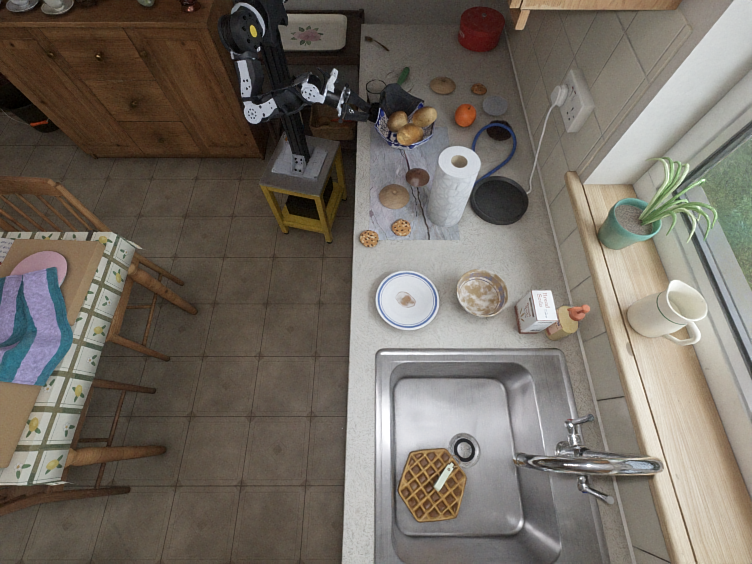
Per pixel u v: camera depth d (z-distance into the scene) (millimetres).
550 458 531
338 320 1895
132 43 1638
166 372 1777
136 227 2136
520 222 1079
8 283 1101
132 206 2200
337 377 1770
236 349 1827
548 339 926
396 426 993
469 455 961
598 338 850
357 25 1819
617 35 783
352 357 904
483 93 1308
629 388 713
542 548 783
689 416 689
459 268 1012
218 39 1684
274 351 1823
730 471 650
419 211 1093
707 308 724
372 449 816
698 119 737
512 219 1058
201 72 1770
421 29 1480
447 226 1063
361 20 1836
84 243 1186
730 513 622
